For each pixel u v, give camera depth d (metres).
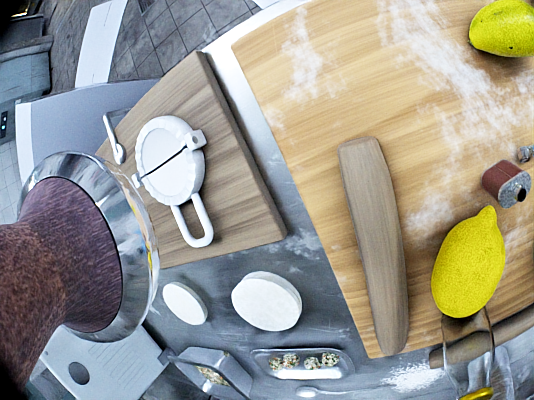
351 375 0.335
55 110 0.617
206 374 0.482
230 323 0.407
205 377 0.491
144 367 0.484
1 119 1.172
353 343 0.334
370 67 0.181
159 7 1.058
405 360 0.317
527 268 0.174
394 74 0.177
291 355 0.377
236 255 0.339
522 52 0.086
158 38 1.143
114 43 1.242
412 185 0.205
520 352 0.228
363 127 0.203
